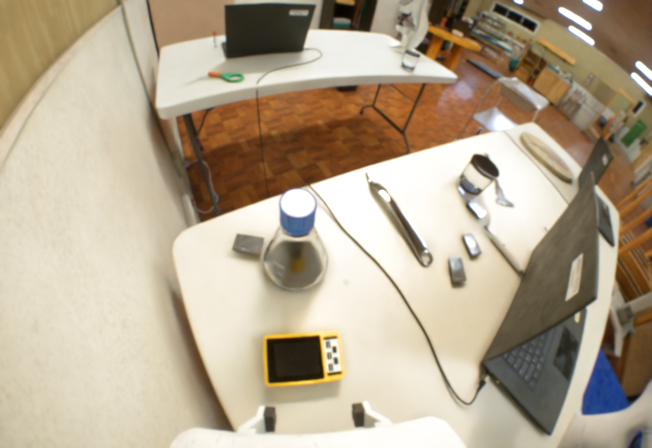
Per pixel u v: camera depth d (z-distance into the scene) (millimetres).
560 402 263
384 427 132
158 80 653
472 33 6361
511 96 1426
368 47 1171
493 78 4445
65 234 136
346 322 335
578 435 237
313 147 1652
